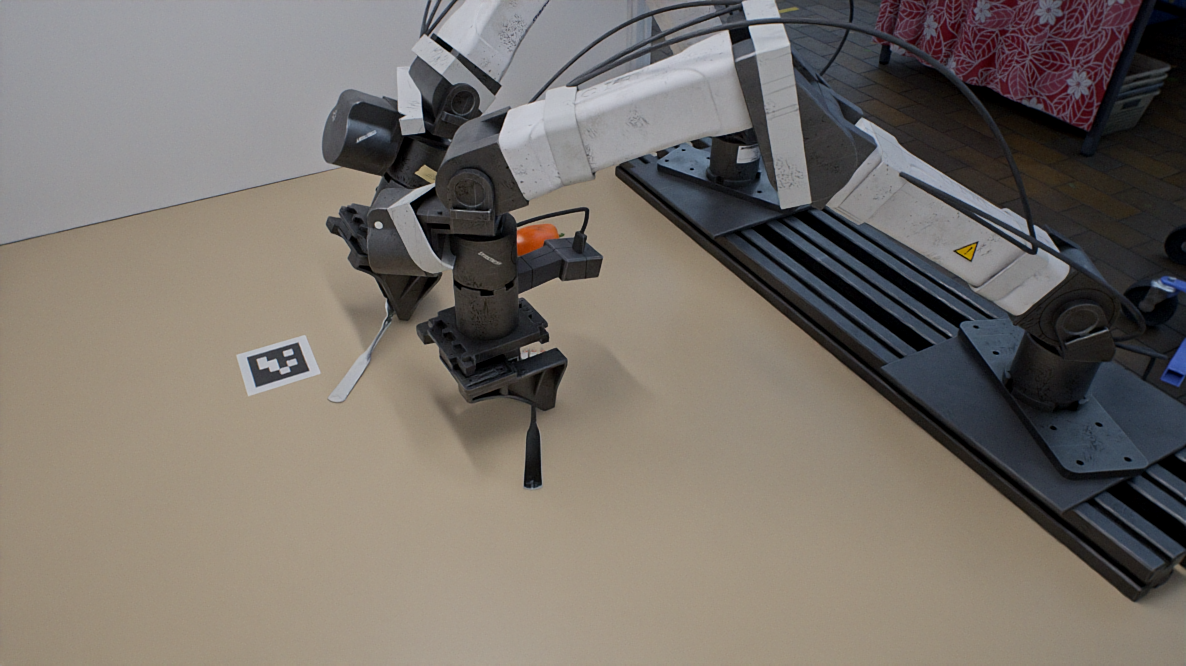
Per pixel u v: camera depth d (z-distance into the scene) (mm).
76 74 1017
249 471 763
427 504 728
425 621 638
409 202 663
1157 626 626
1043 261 634
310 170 1220
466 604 649
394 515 719
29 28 970
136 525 716
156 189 1133
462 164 628
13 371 881
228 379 864
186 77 1075
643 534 699
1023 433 720
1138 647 613
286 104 1153
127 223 1119
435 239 689
